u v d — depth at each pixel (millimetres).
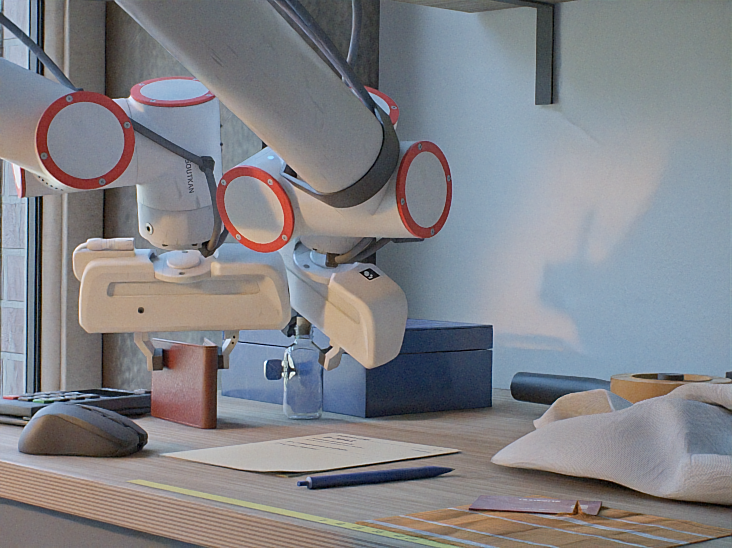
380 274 1485
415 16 2007
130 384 2114
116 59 2131
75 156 1261
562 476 1215
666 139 1735
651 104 1749
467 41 1943
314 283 1505
